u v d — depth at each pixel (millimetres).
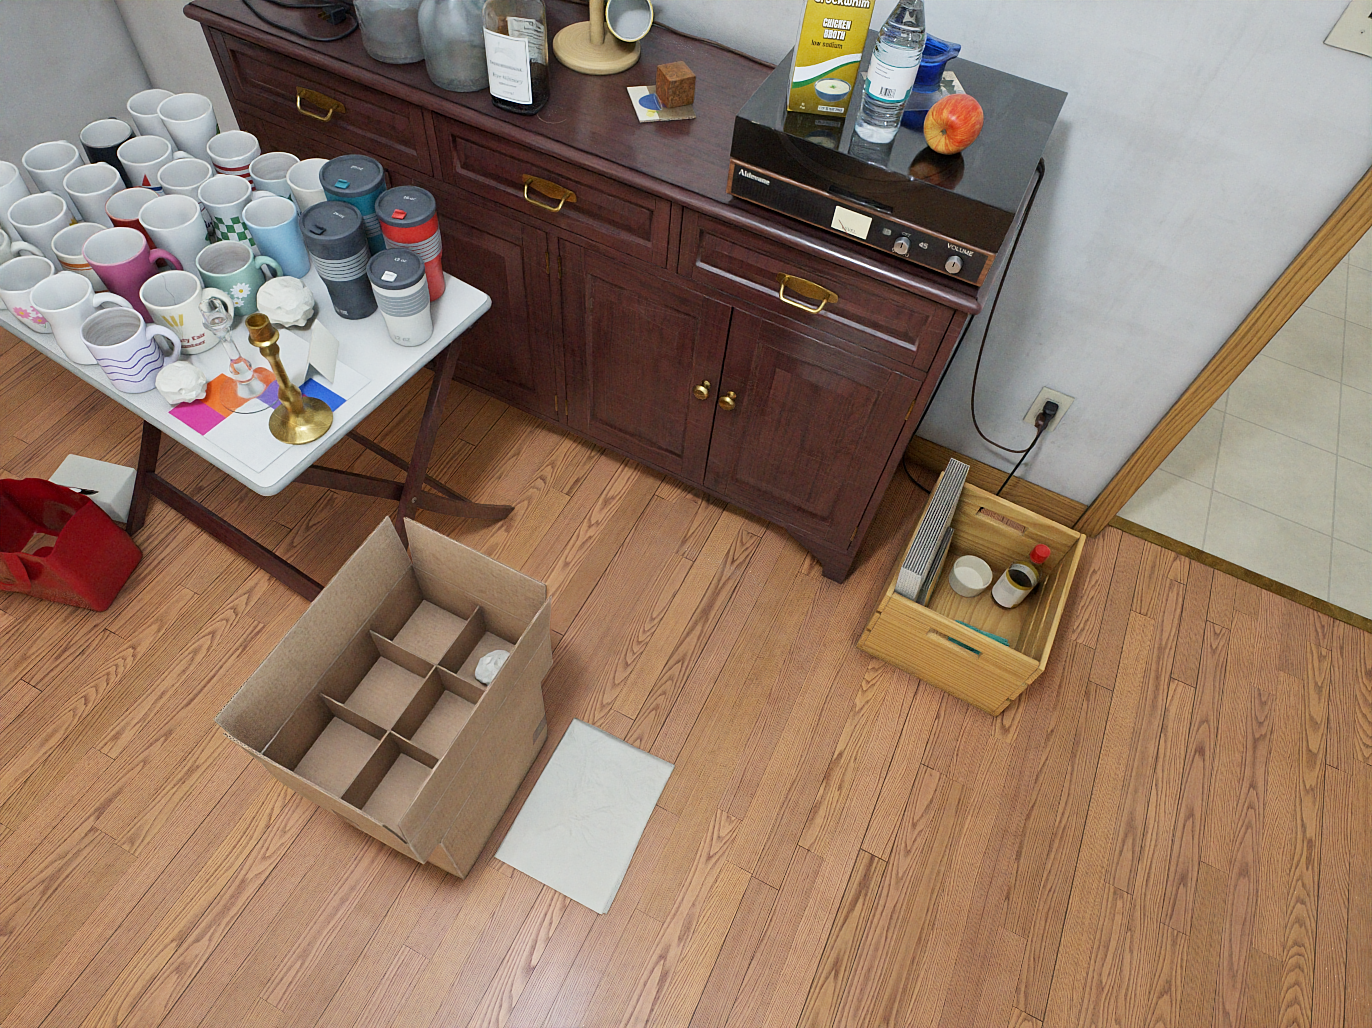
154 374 1279
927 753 1825
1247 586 2126
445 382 1518
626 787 1733
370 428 2182
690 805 1727
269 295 1329
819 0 1142
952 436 2142
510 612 1450
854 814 1742
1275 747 1895
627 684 1858
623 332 1722
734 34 1634
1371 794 1852
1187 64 1347
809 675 1903
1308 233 1448
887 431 1596
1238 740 1897
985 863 1709
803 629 1964
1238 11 1270
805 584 2030
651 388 1814
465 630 1470
